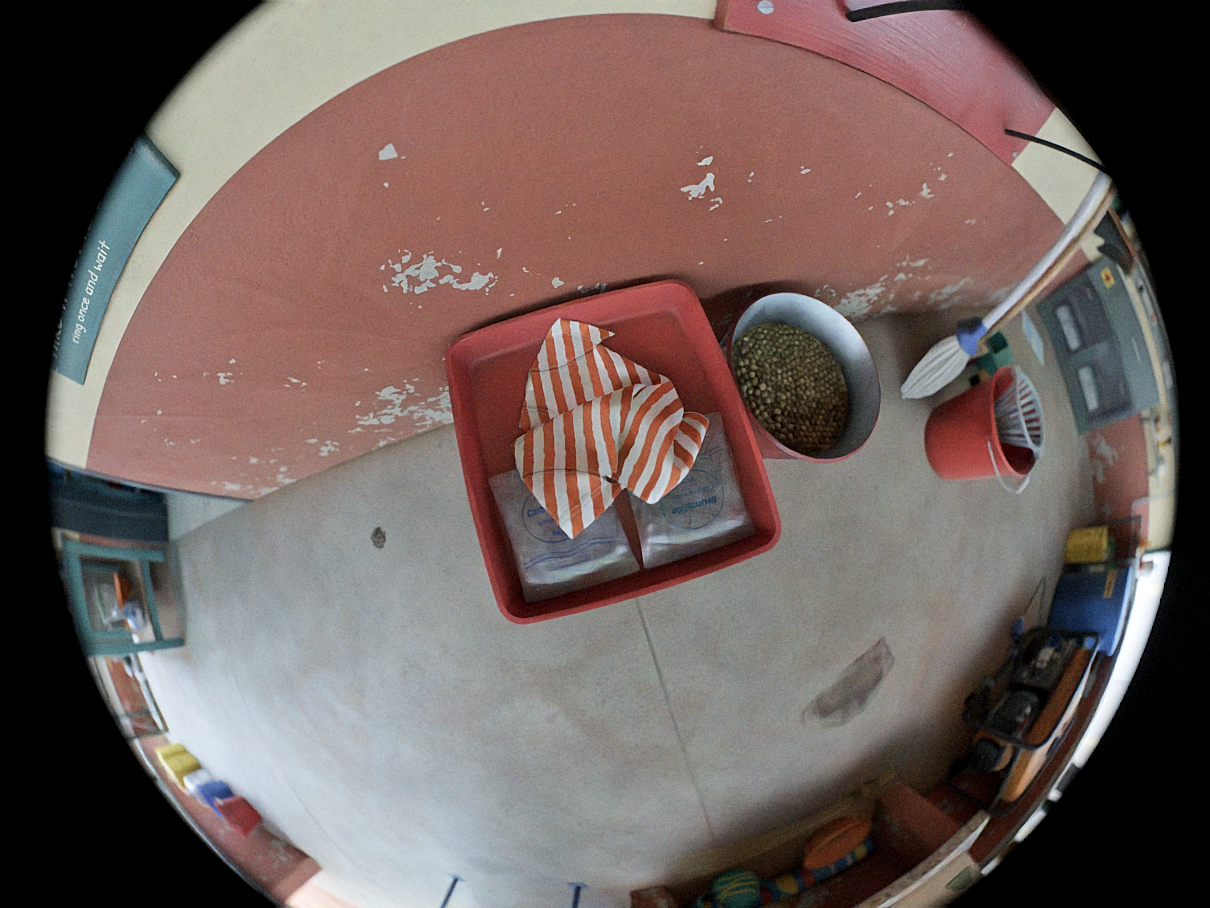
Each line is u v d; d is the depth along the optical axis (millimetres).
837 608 610
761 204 308
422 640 601
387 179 171
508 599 347
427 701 571
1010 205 217
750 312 484
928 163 205
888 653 580
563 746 558
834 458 419
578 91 154
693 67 141
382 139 136
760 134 209
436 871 408
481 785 525
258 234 139
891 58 76
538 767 544
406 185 185
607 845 483
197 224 81
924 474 664
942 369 557
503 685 586
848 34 71
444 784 519
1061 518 610
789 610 614
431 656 594
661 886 424
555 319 410
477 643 604
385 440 654
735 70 141
